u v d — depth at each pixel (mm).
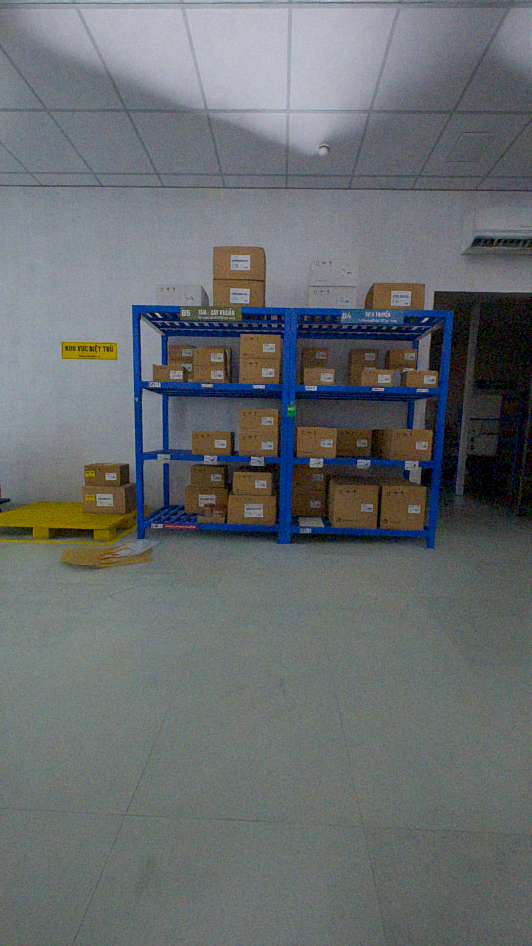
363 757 987
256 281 2732
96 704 1151
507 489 5536
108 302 3373
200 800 862
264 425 2761
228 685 1252
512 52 2024
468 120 2468
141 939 625
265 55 2074
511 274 3250
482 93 2271
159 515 3096
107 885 698
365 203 3209
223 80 2229
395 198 3198
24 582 2028
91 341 3421
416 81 2204
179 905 671
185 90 2301
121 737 1031
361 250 3259
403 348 3355
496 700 1213
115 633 1550
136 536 2938
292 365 2672
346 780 921
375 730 1078
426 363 3366
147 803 852
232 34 1968
